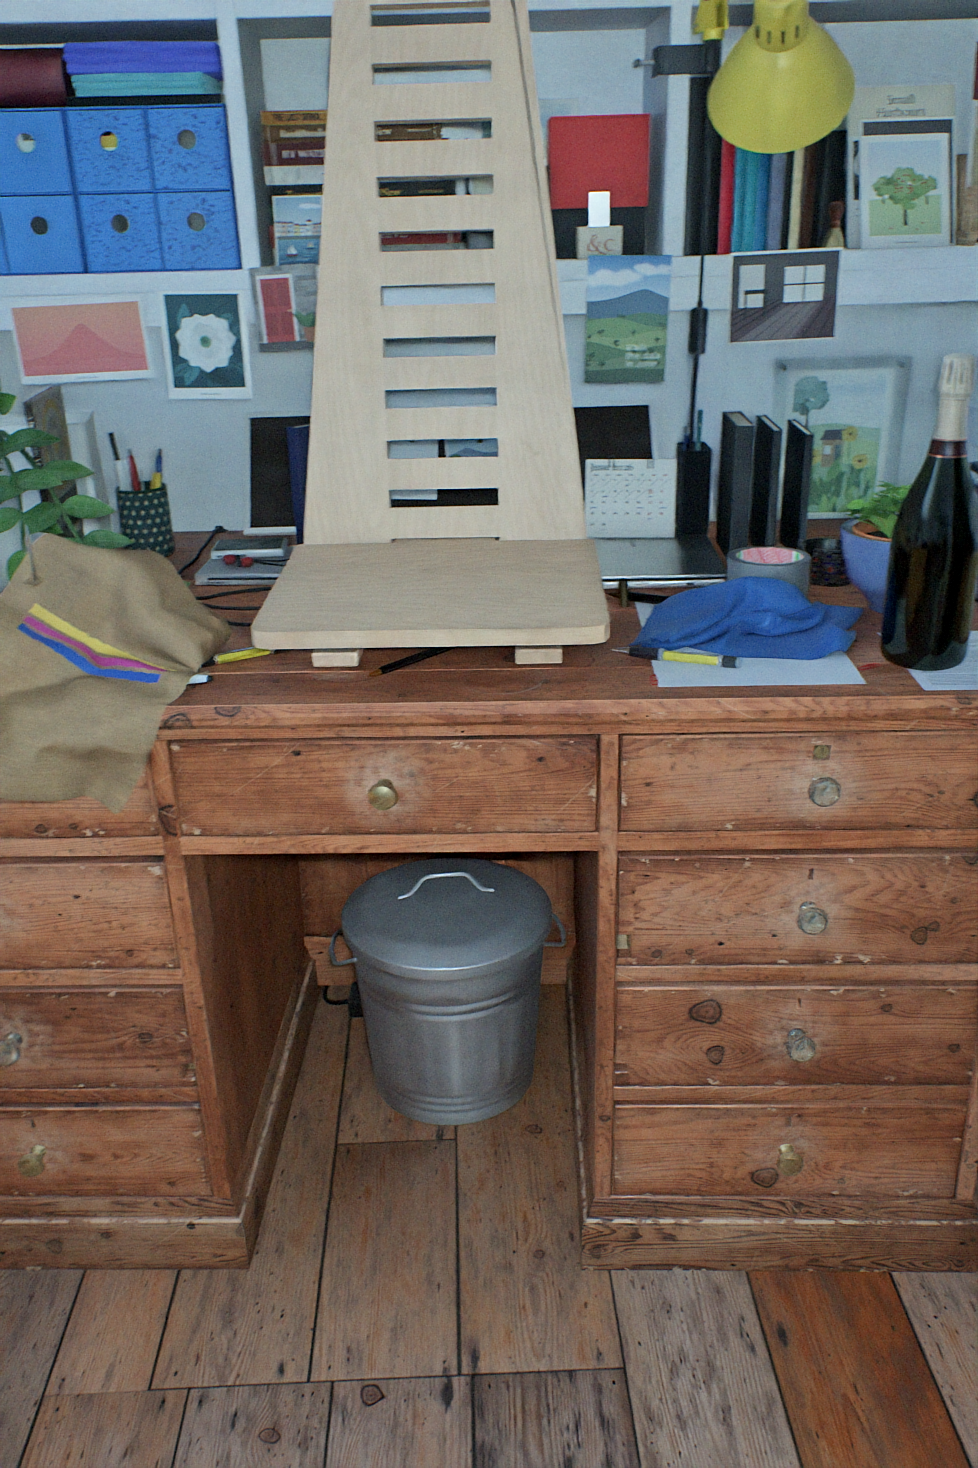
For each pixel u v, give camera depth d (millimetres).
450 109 1375
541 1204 1629
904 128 1666
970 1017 1382
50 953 1383
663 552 1658
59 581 1308
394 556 1435
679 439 1954
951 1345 1417
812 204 1625
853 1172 1475
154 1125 1478
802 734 1251
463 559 1417
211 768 1285
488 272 1414
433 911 1711
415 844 1314
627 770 1272
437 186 1629
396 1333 1451
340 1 1354
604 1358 1412
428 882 1781
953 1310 1461
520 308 1422
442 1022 1682
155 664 1326
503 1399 1368
